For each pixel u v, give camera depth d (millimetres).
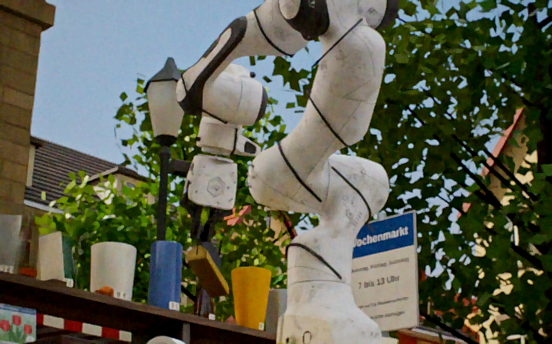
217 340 2813
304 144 1767
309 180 1782
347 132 1745
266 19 1867
